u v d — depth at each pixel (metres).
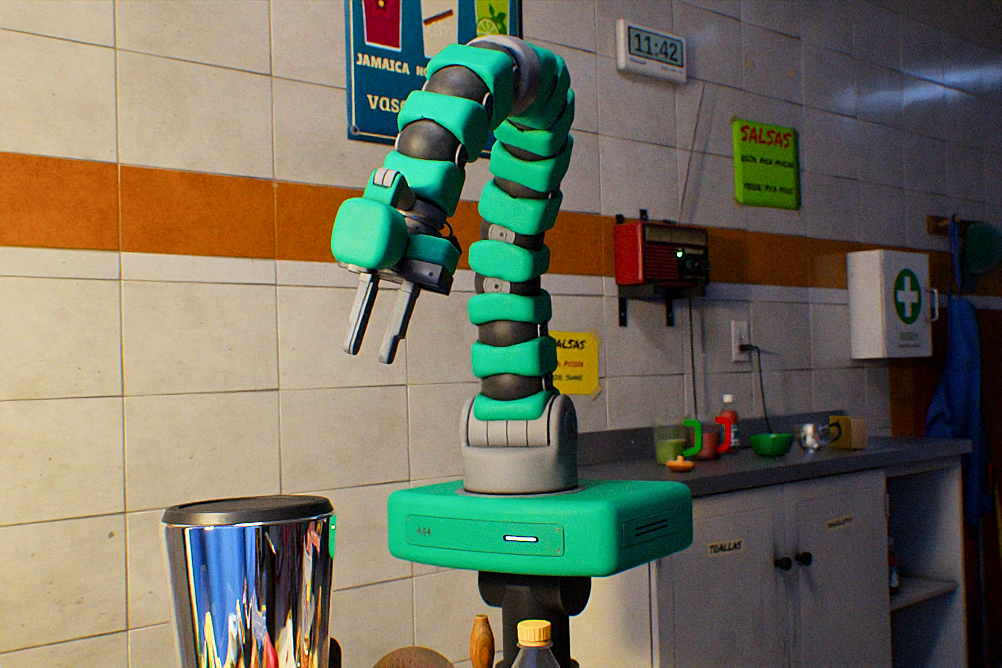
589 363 2.715
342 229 1.010
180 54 2.016
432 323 2.391
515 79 1.205
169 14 2.004
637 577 2.270
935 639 3.223
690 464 2.435
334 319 2.222
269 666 0.986
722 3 3.134
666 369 2.916
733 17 3.168
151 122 1.974
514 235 1.496
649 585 2.250
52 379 1.843
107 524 1.897
